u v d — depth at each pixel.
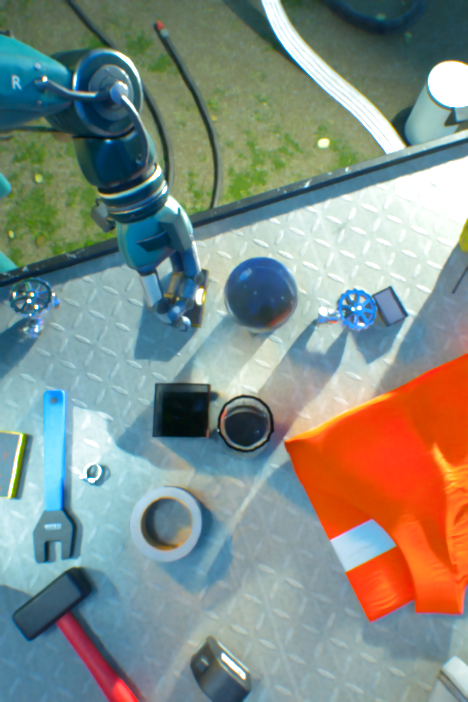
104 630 0.774
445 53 2.107
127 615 0.779
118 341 0.858
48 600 0.738
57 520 0.790
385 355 0.860
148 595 0.785
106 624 0.776
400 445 0.820
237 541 0.801
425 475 0.812
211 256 0.888
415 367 0.857
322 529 0.806
